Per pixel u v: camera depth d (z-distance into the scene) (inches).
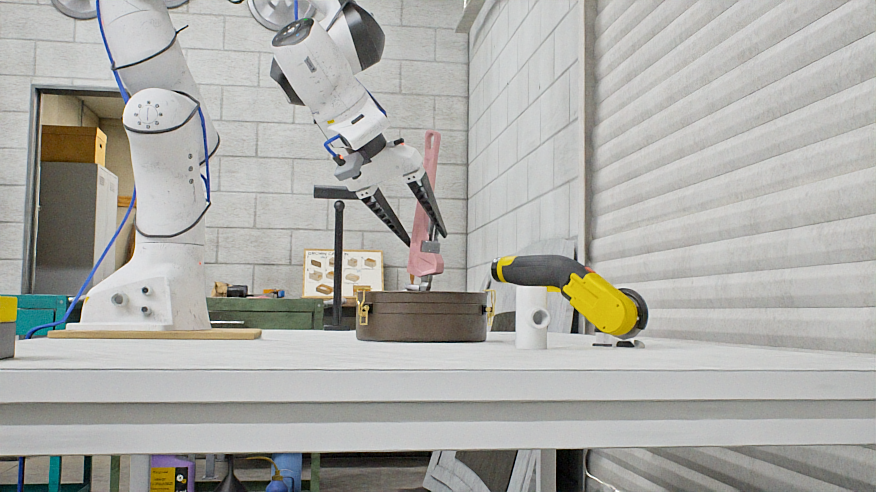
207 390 25.89
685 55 79.22
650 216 85.76
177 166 55.24
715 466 69.13
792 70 60.86
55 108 254.09
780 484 59.47
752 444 29.01
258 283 194.13
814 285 56.58
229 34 197.20
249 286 193.81
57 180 231.52
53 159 233.68
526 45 147.78
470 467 134.21
